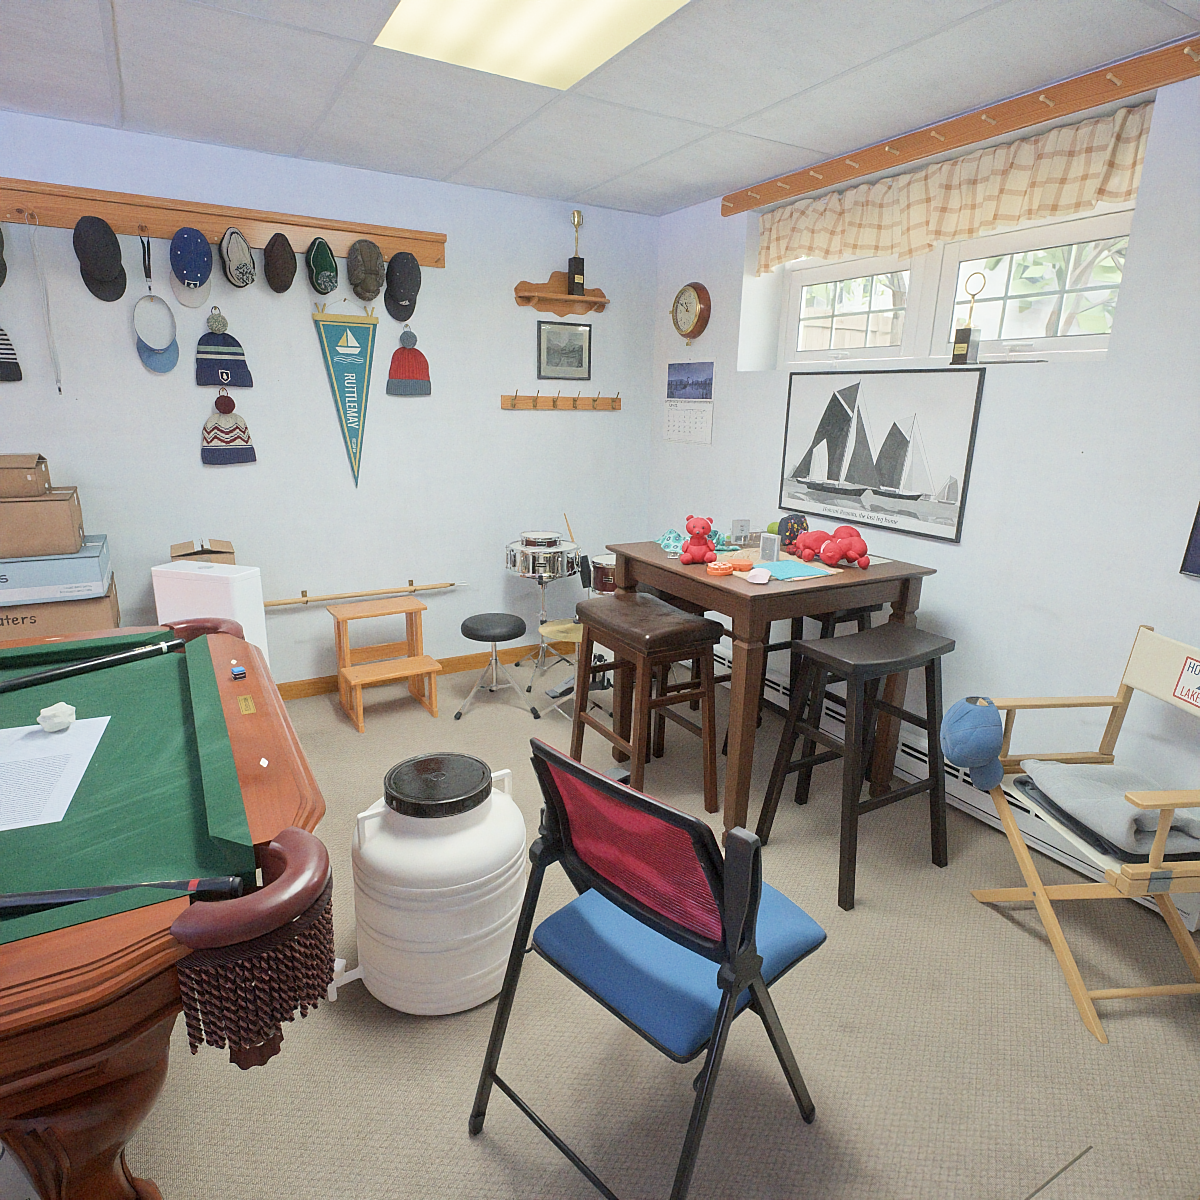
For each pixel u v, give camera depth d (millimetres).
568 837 1454
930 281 2882
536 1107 1551
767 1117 1540
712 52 2054
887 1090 1606
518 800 2721
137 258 2889
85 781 1284
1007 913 2173
